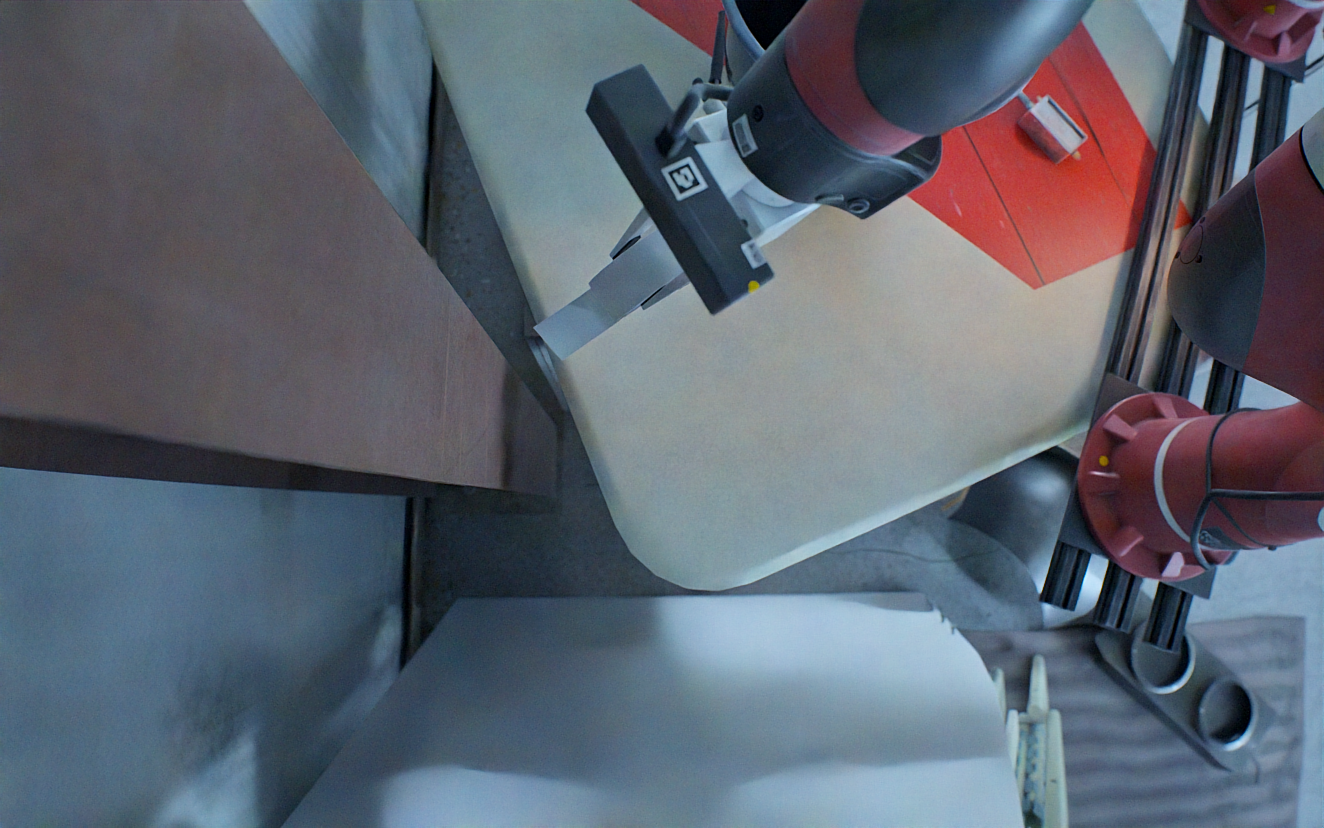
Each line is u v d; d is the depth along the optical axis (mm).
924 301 883
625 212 885
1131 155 936
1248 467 629
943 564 1630
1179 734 1534
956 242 900
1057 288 896
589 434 836
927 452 847
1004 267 897
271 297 278
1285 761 1564
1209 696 1508
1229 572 1653
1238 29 927
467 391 654
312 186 315
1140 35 979
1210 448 672
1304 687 1597
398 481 1319
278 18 896
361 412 380
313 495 1032
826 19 323
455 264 1707
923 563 1628
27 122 150
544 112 905
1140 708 1583
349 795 763
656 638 1312
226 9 235
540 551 1597
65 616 519
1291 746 1574
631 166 369
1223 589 1645
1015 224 909
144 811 595
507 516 1607
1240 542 661
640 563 1601
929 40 290
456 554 1588
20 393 150
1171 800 1540
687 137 367
